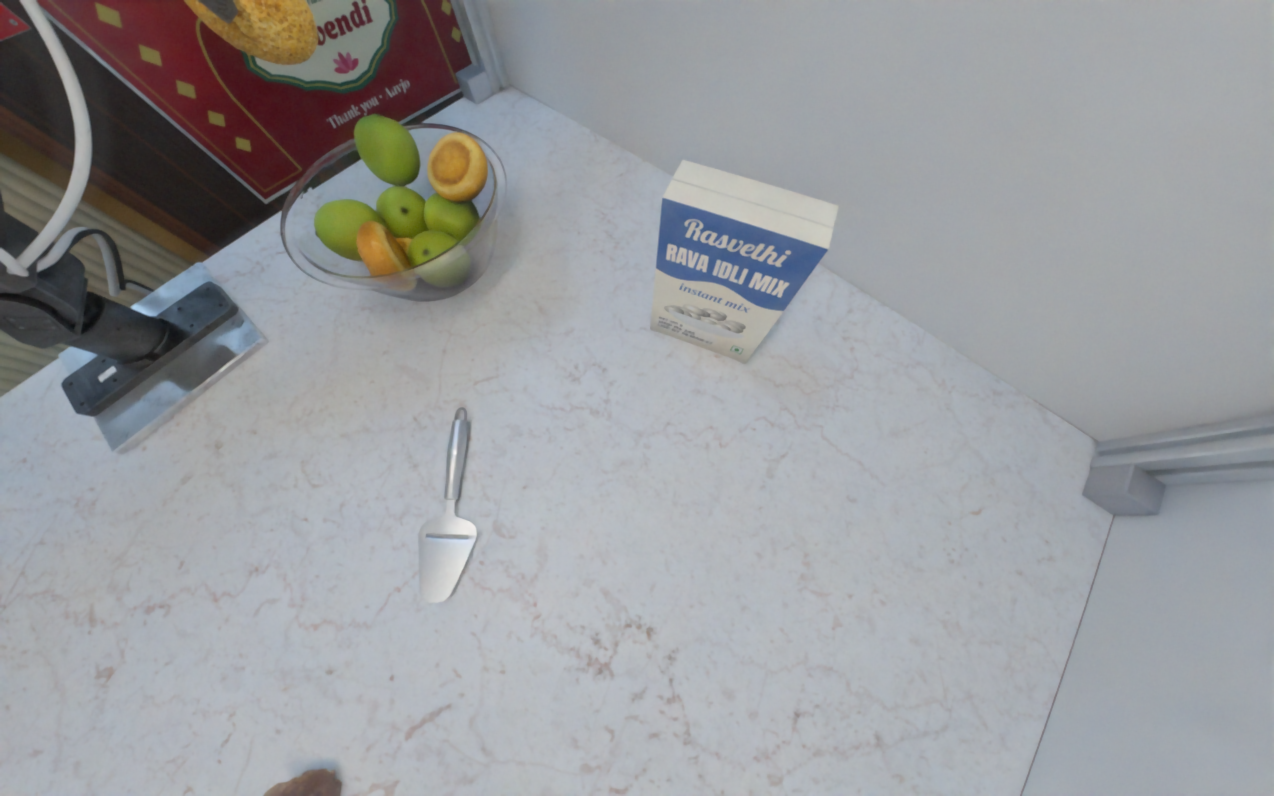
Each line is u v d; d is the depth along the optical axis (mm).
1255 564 239
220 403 377
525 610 310
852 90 293
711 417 374
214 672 289
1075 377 337
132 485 344
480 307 421
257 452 358
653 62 391
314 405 376
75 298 300
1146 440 323
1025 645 299
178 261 1169
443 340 405
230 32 222
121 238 1039
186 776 264
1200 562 264
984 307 349
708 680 292
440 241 369
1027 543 330
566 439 365
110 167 863
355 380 387
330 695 285
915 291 387
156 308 410
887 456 360
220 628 301
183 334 385
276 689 286
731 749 275
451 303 423
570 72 479
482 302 424
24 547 322
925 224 332
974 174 280
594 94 481
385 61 1133
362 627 303
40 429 365
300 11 228
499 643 300
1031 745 274
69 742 270
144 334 359
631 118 472
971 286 344
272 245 457
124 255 1065
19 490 341
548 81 519
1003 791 264
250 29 222
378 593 313
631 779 268
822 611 310
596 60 438
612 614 309
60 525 330
